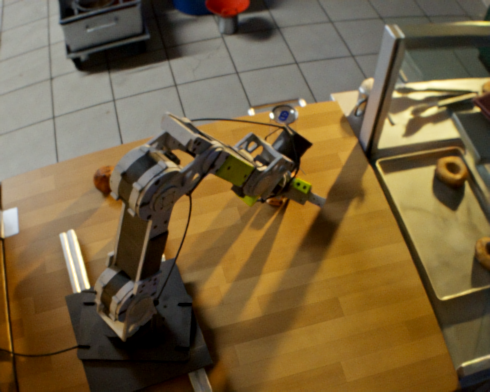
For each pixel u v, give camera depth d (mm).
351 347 1071
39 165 2343
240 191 920
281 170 942
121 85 2502
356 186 1197
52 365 1063
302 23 2657
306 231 1157
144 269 834
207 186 1198
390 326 1085
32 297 1113
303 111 1272
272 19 2669
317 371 1055
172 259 1097
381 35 2633
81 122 2424
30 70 2575
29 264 1139
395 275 1122
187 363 1025
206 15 2686
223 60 2550
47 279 1126
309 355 1066
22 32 2702
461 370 1041
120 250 851
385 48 957
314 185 1197
